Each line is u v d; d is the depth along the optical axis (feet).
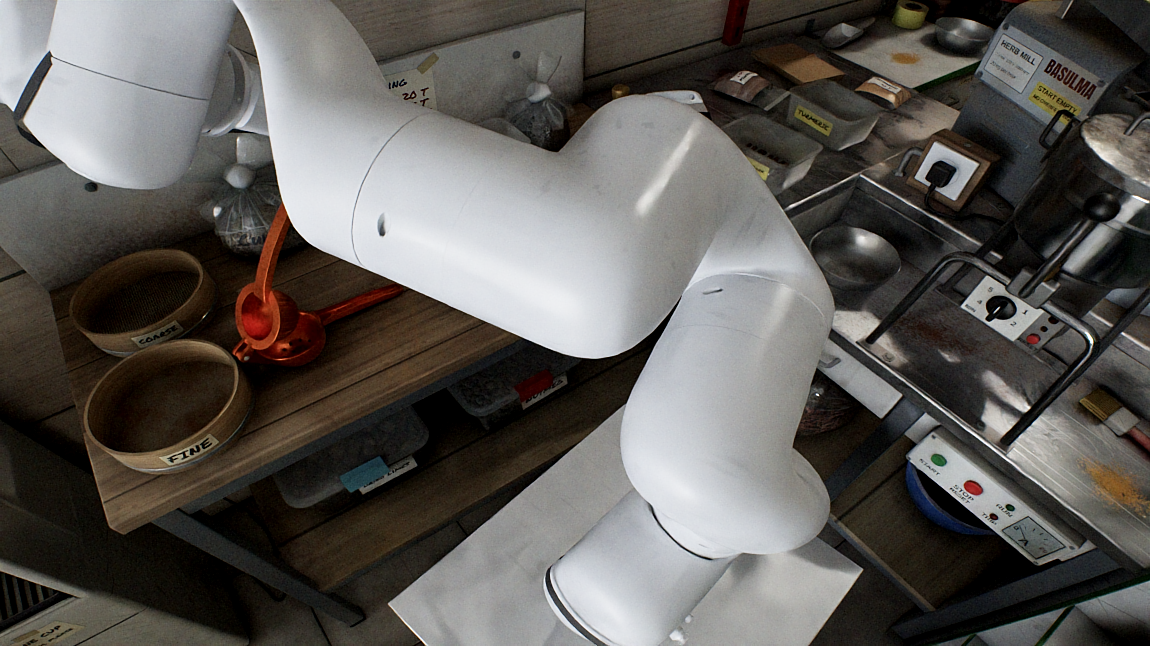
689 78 4.291
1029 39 2.958
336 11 0.863
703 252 0.852
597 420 4.549
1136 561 2.405
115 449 2.266
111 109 0.878
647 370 1.005
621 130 0.828
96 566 2.985
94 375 2.523
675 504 0.868
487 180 0.738
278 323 2.249
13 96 0.915
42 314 2.965
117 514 2.115
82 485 3.371
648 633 1.276
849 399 4.355
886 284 3.479
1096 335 2.155
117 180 0.942
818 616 2.457
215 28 0.930
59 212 2.626
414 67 3.171
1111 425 2.816
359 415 2.492
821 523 0.960
